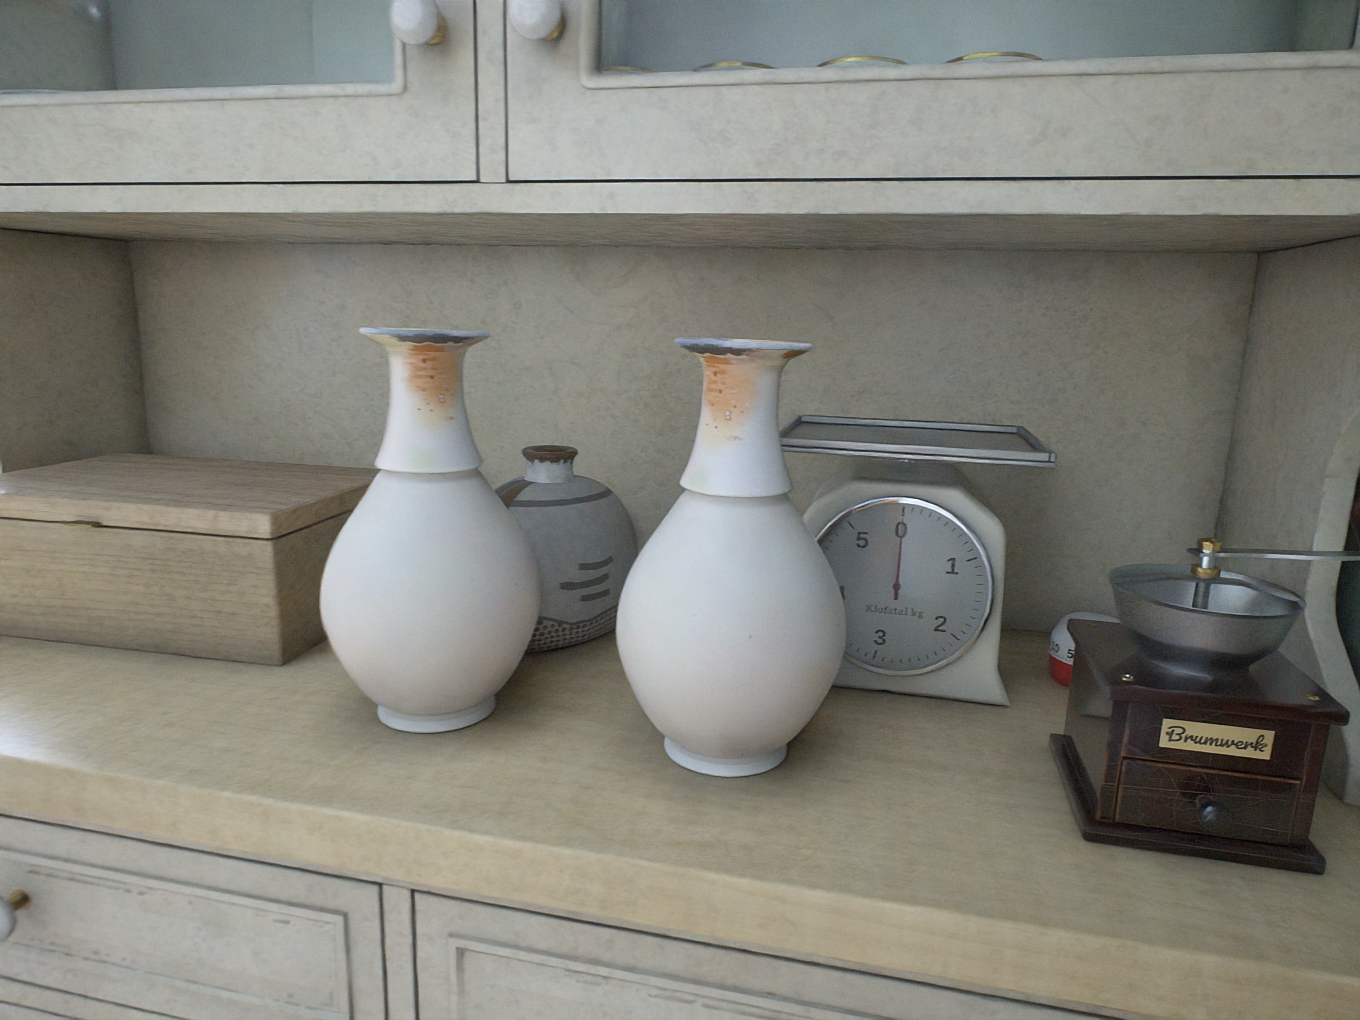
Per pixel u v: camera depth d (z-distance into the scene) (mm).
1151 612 516
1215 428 806
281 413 1023
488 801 548
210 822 557
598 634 818
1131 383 814
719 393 554
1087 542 851
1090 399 825
